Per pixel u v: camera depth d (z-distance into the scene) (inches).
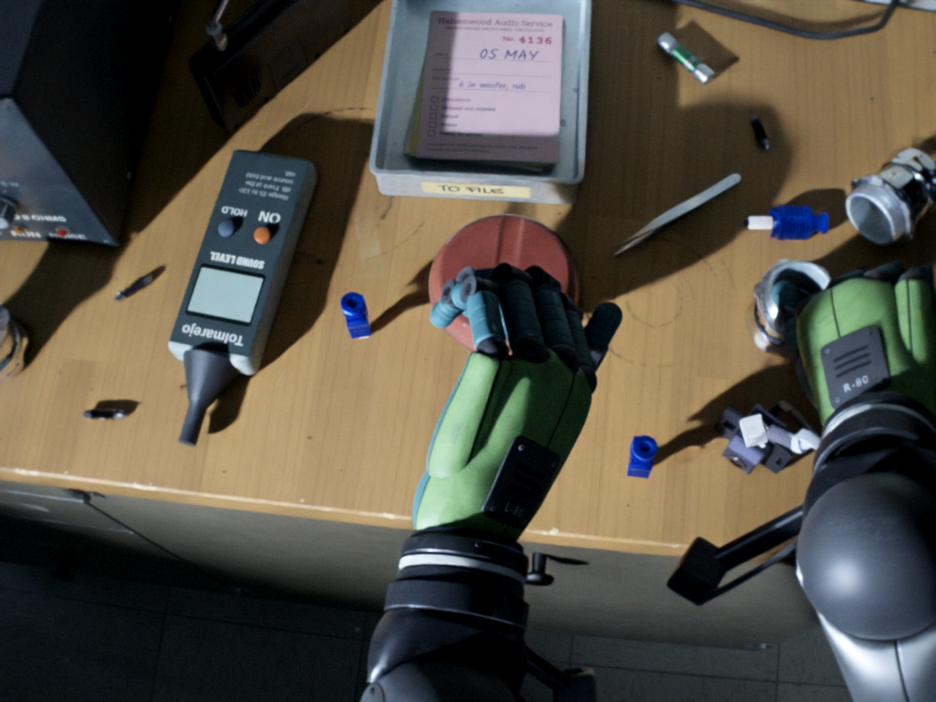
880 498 17.53
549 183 31.16
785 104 33.58
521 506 20.17
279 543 40.66
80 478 30.35
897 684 18.13
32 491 37.10
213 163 33.54
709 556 21.18
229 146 33.72
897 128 33.21
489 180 31.27
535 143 32.88
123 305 32.05
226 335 30.33
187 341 30.31
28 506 40.42
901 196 29.99
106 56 29.83
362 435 30.49
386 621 19.15
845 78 33.86
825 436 20.24
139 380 31.25
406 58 34.51
